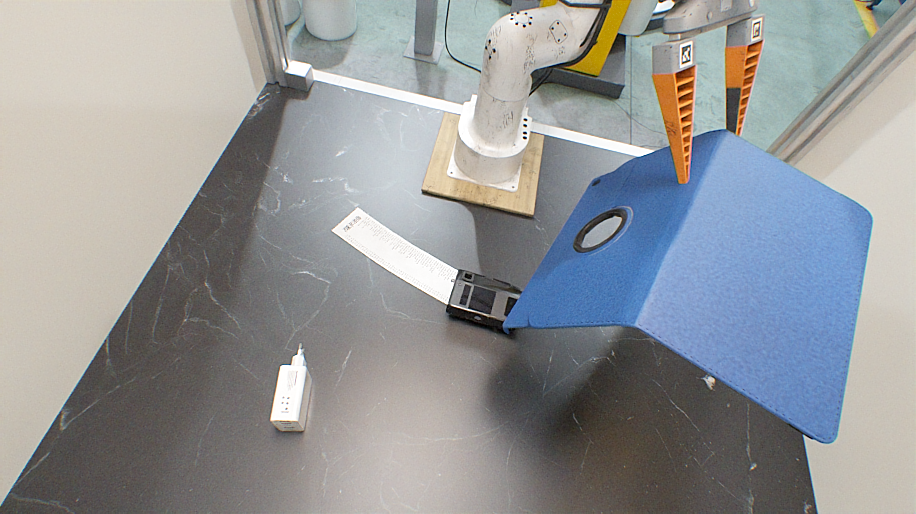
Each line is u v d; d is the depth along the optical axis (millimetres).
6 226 470
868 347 641
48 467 563
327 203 809
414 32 2336
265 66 899
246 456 598
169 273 706
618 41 2403
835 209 464
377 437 631
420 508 596
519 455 645
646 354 749
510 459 641
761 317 390
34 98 468
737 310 388
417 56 2238
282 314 698
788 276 414
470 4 2523
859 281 427
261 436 612
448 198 850
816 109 791
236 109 844
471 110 853
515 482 627
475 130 808
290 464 600
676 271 395
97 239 591
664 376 734
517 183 873
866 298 662
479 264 790
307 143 869
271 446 608
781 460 693
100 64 536
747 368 366
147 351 645
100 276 610
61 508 545
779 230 437
